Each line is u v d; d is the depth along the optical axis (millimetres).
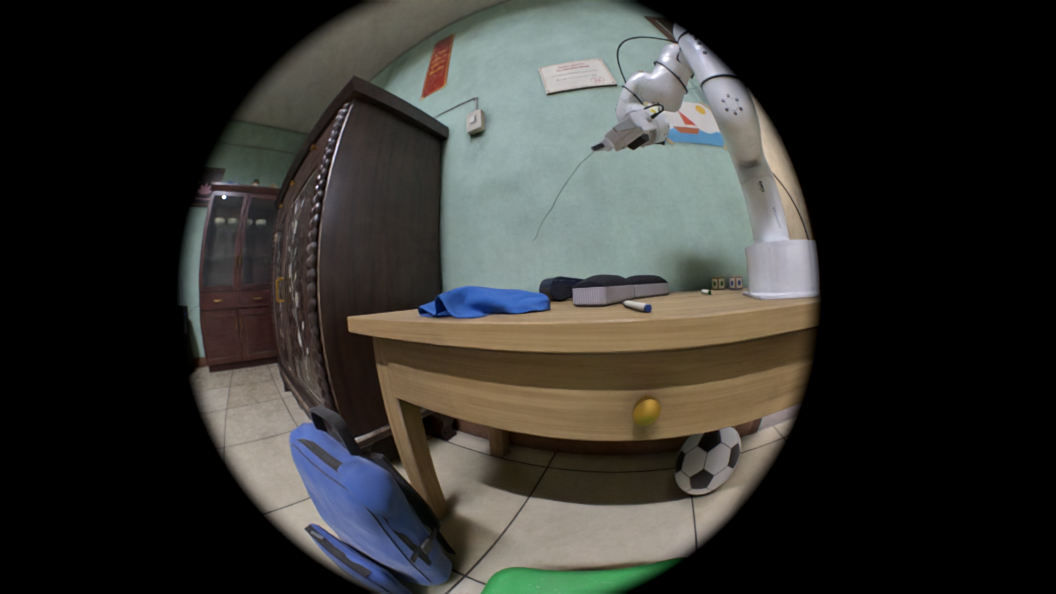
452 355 302
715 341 138
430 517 264
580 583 79
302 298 557
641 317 181
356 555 120
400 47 1104
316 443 210
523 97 728
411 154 750
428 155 834
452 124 895
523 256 769
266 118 1057
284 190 860
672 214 536
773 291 134
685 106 421
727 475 199
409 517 196
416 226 796
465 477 606
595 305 323
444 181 913
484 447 797
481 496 510
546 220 727
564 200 696
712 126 382
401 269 736
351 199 551
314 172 558
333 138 460
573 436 230
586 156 648
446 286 917
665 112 475
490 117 803
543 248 737
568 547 270
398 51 1154
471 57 842
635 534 242
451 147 896
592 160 640
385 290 675
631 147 312
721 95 93
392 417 397
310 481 166
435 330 277
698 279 508
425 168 824
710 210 464
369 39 839
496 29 752
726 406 140
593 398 220
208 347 717
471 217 855
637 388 198
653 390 190
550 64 651
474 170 844
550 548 278
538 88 694
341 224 530
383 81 1303
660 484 387
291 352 732
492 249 819
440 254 927
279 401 846
